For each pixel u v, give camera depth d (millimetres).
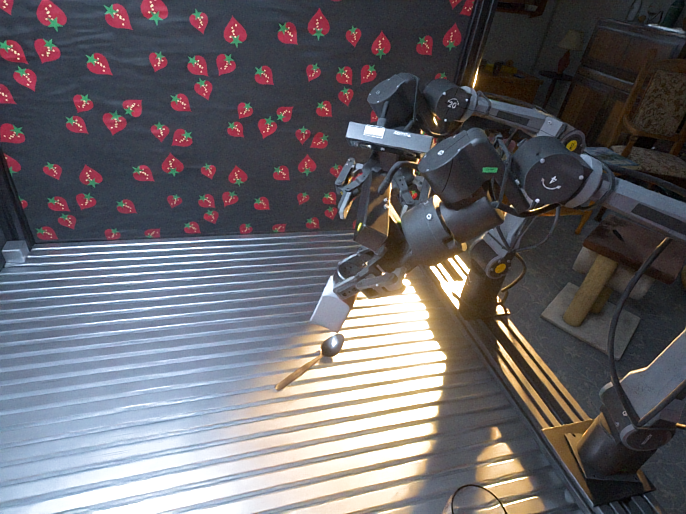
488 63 5194
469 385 898
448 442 772
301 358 901
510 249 904
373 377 869
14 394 749
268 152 1106
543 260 2679
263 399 796
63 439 695
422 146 593
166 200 1109
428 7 1006
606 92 3921
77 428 712
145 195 1086
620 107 3800
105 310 928
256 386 817
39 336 853
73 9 836
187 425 738
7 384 772
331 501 678
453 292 1047
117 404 754
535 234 2938
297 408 790
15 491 628
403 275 500
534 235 2925
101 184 1041
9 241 1020
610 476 706
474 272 985
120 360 829
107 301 950
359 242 463
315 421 773
